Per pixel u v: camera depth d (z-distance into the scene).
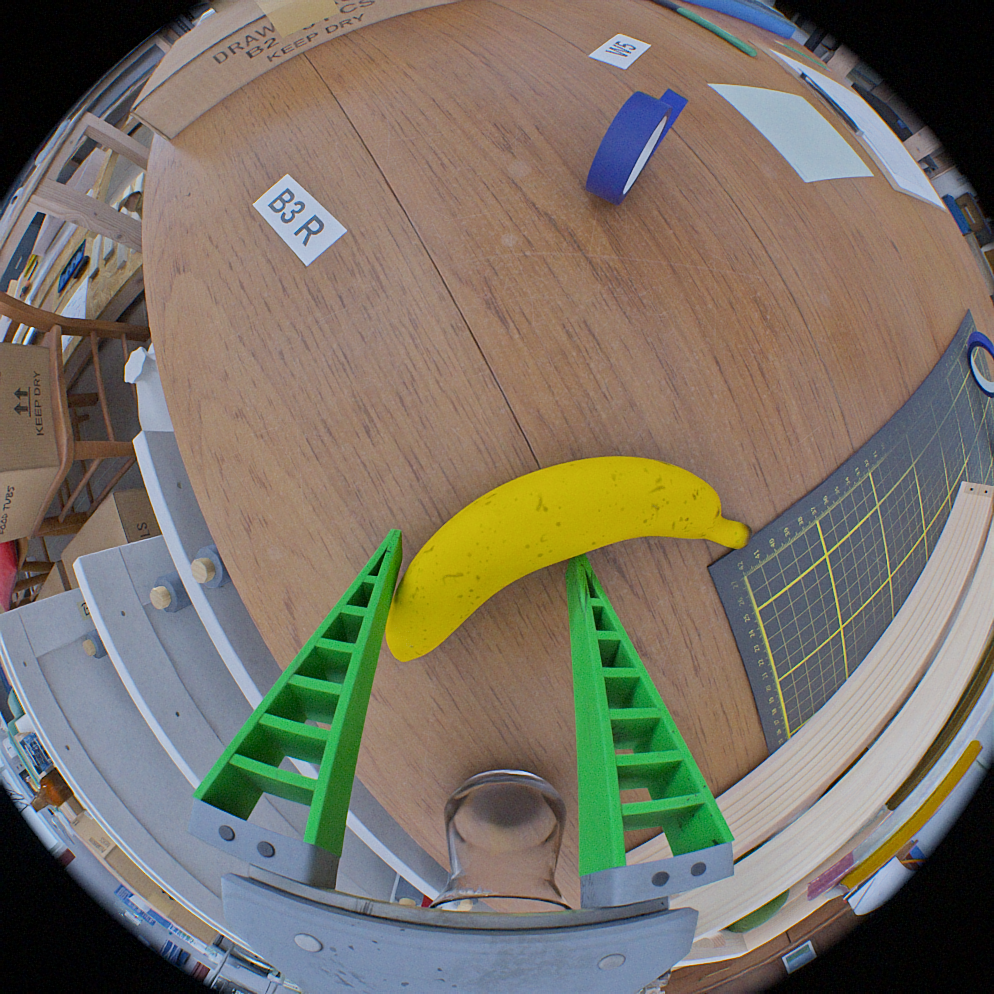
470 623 0.185
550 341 0.174
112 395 0.974
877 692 0.144
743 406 0.172
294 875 0.057
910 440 0.163
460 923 0.059
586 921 0.060
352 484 0.182
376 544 0.184
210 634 0.299
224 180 0.172
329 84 0.164
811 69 0.117
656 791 0.103
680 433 0.174
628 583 0.180
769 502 0.175
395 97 0.165
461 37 0.157
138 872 0.202
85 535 0.688
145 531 0.743
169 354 0.182
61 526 0.705
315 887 0.061
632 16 0.143
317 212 0.172
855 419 0.168
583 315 0.172
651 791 0.106
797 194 0.158
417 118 0.166
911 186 0.130
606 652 0.135
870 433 0.168
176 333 0.181
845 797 0.106
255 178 0.172
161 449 0.309
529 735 0.188
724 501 0.176
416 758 0.193
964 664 0.080
